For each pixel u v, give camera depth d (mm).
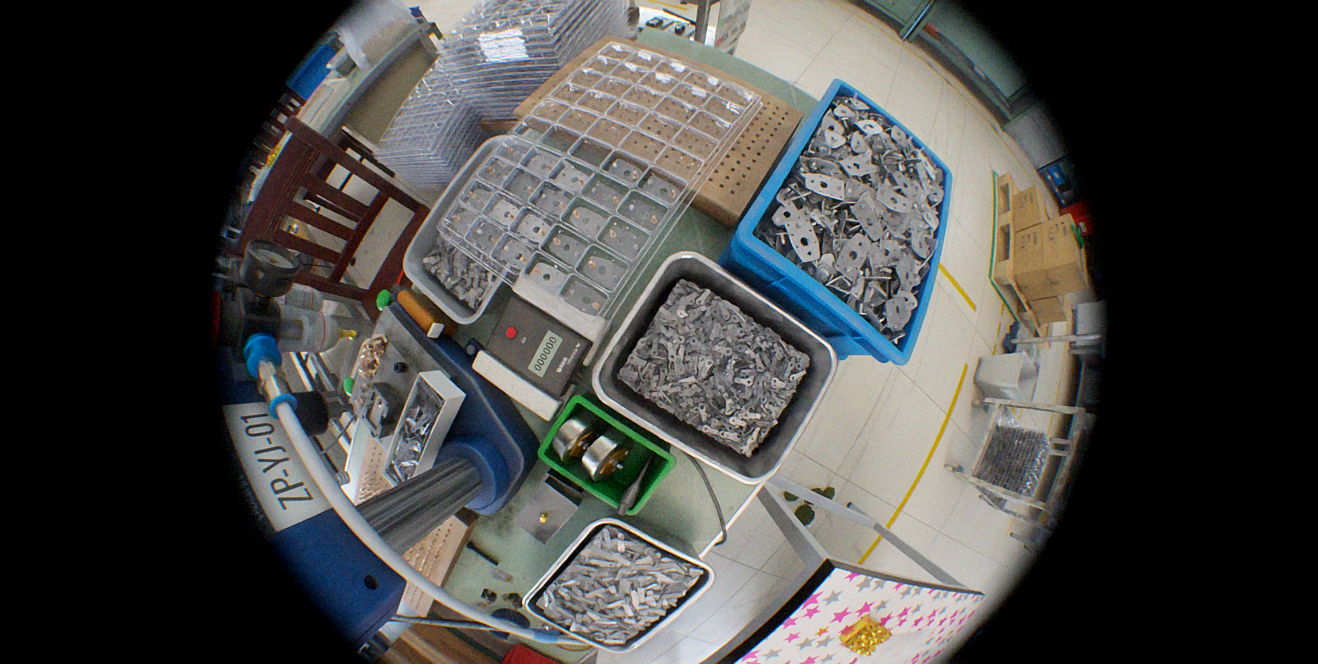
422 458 230
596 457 268
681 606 253
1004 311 1126
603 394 276
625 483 320
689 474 331
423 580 99
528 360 297
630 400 302
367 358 251
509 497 288
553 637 221
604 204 294
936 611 265
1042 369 1091
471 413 282
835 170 240
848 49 1300
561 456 268
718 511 320
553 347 298
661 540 281
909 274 226
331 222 444
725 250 347
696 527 324
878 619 272
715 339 309
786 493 1034
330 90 352
